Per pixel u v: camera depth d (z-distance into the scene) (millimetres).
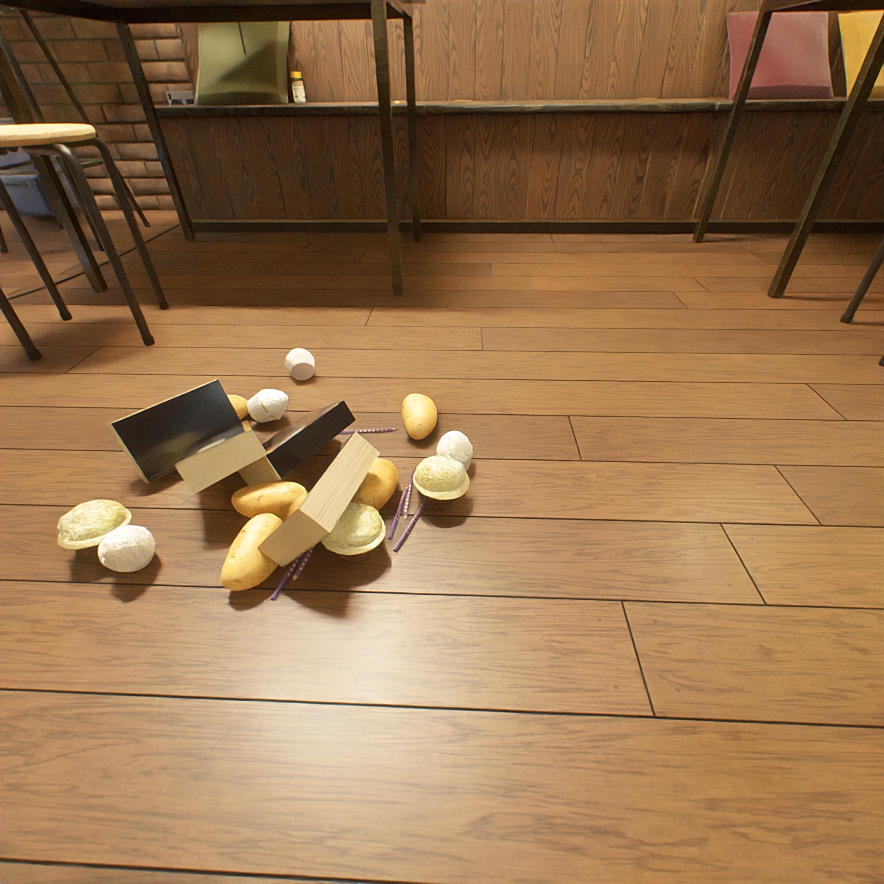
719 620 568
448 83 2058
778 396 964
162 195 2390
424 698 500
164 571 634
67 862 398
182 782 442
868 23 1762
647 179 1837
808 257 1698
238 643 551
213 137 1817
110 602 597
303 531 556
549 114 1725
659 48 1897
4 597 604
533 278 1549
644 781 439
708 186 1753
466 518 705
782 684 508
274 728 478
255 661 534
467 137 1780
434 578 621
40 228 2158
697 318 1280
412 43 1526
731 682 510
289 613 582
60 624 573
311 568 635
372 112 1721
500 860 396
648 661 529
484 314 1316
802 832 408
